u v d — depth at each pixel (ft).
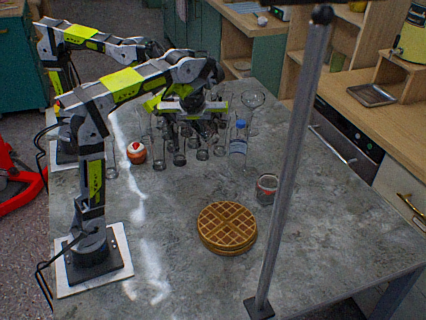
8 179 7.229
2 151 6.909
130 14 16.767
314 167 4.218
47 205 6.997
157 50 3.219
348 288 2.968
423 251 3.292
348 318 5.357
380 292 4.642
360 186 3.977
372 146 4.230
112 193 3.773
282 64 7.280
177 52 2.551
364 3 5.372
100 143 2.420
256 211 3.629
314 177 4.075
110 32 14.773
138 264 3.093
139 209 3.603
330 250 3.271
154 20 16.177
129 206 3.632
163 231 3.389
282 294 2.908
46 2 12.769
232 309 2.794
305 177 4.070
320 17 1.347
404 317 4.311
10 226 6.555
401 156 3.719
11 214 6.785
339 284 2.996
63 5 17.573
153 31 15.027
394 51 4.275
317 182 4.008
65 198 3.694
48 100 9.343
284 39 6.937
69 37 3.255
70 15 16.374
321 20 1.352
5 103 8.952
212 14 8.693
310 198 3.802
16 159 7.274
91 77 11.455
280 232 2.169
